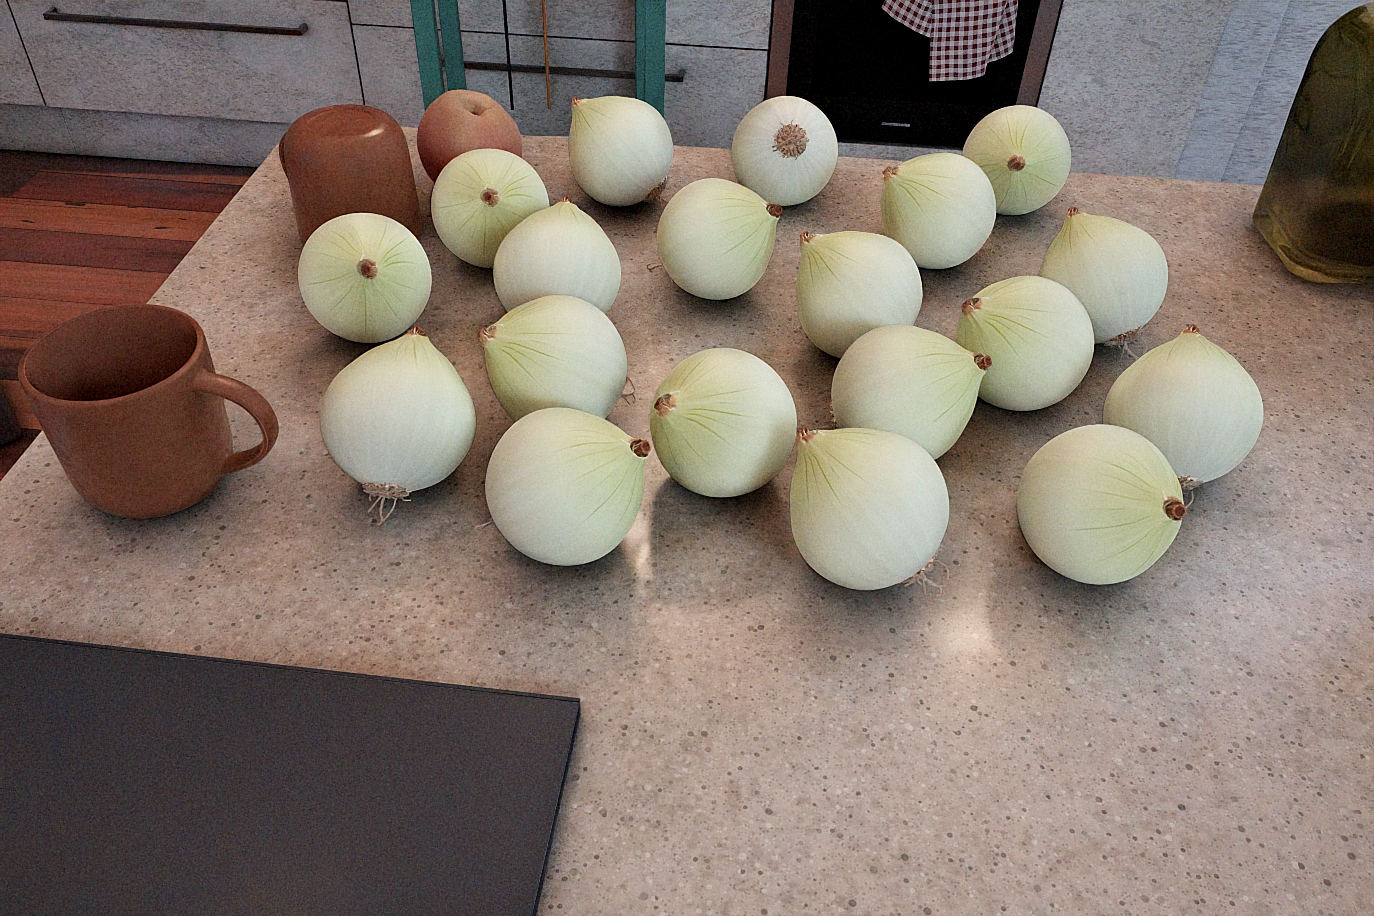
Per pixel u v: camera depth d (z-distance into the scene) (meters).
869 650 0.554
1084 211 0.898
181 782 0.474
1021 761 0.508
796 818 0.484
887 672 0.544
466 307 0.772
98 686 0.510
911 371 0.603
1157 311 0.791
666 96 2.528
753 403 0.583
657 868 0.465
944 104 2.471
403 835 0.459
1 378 2.140
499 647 0.550
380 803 0.469
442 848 0.455
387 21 2.474
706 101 2.526
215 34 2.531
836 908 0.454
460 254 0.781
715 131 2.572
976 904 0.457
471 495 0.631
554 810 0.469
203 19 2.510
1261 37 2.402
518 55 2.497
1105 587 0.591
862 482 0.533
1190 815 0.490
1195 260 0.846
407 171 0.797
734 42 2.432
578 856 0.468
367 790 0.474
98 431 0.551
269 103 2.631
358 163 0.760
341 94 2.599
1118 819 0.488
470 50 2.500
